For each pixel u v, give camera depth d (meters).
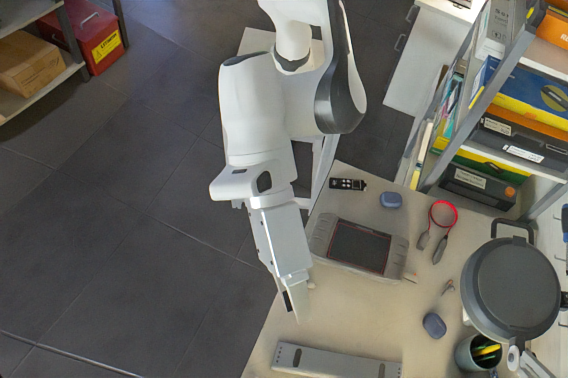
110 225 1.290
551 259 0.951
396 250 0.878
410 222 0.985
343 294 0.784
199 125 1.788
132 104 1.693
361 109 0.566
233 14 2.419
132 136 1.583
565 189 1.016
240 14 2.444
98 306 1.114
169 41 2.061
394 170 2.059
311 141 1.879
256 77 0.481
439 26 1.981
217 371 1.114
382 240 0.887
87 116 1.545
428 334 0.777
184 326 1.166
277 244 0.433
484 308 0.493
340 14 0.639
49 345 1.016
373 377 0.669
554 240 0.985
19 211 1.207
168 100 1.804
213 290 1.288
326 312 0.740
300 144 1.959
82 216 1.271
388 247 0.879
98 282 1.156
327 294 0.770
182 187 1.530
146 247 1.293
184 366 1.092
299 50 1.205
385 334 0.747
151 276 1.232
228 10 2.426
